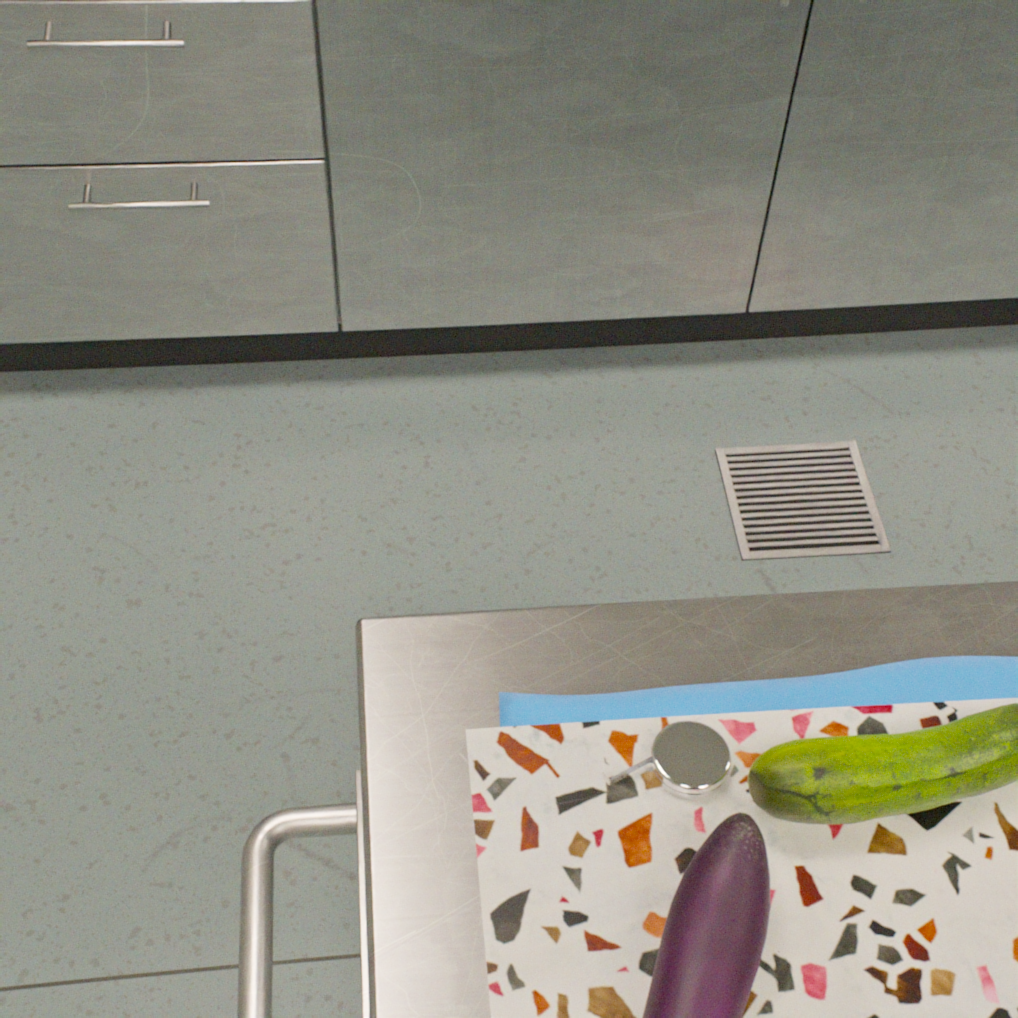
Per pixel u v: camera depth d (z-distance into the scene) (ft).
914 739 2.710
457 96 6.257
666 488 7.146
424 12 5.963
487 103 6.295
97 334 7.062
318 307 7.047
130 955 5.682
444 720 2.868
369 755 2.818
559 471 7.197
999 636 3.020
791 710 2.893
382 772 2.796
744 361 7.682
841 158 6.675
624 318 7.270
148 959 5.673
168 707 6.340
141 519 6.959
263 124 6.280
